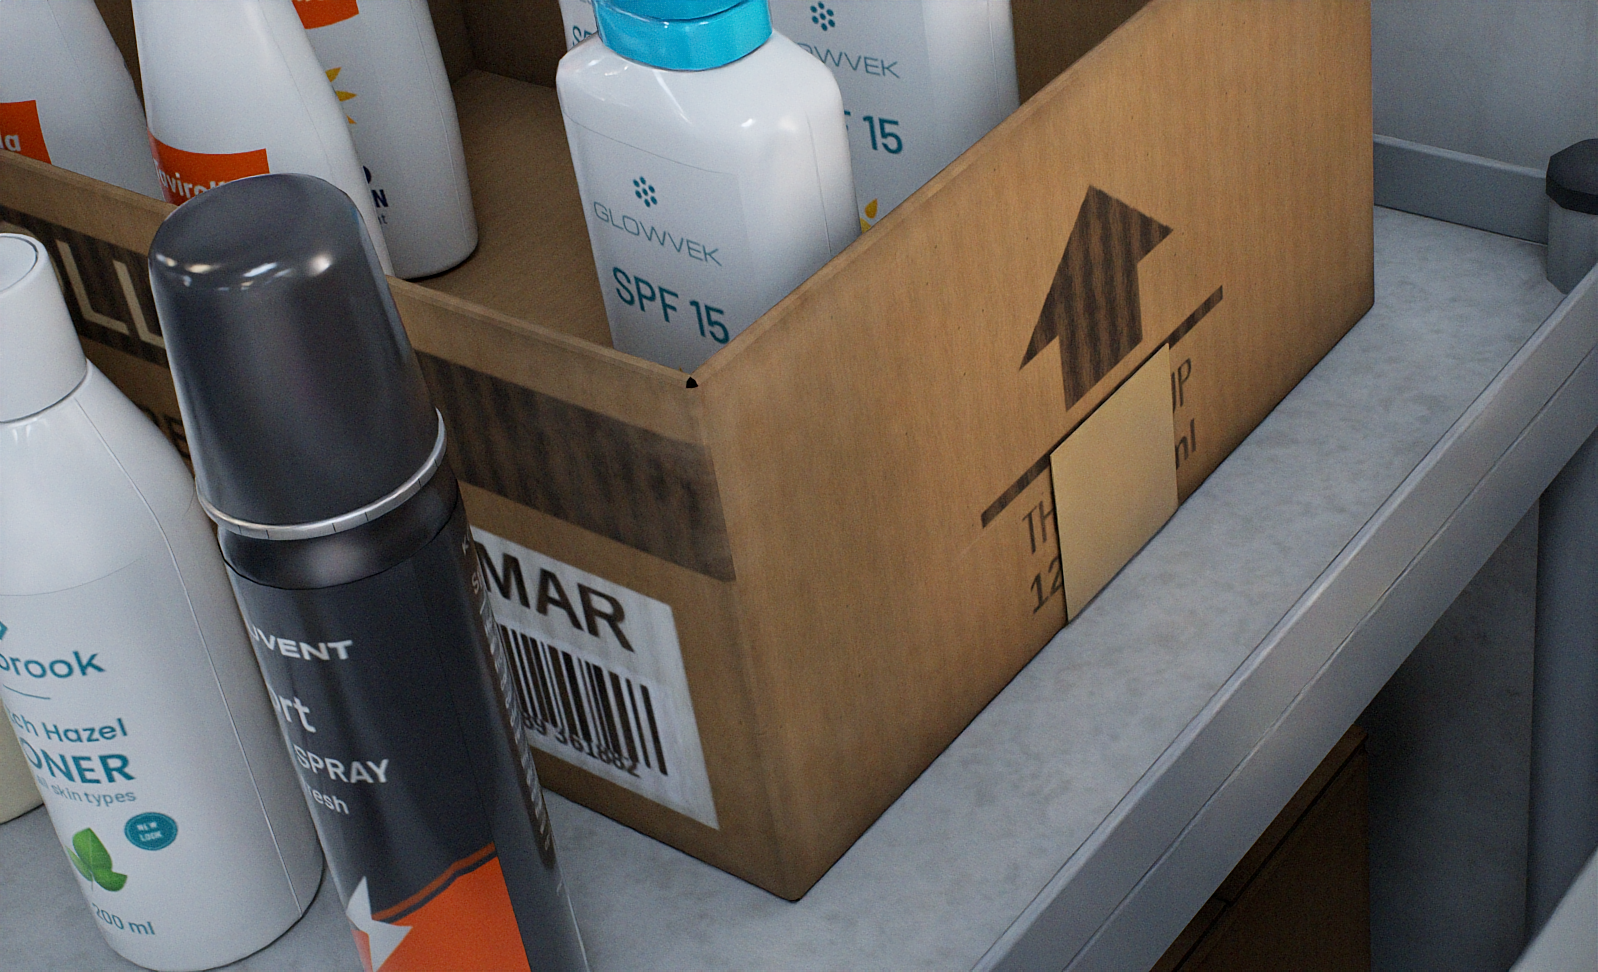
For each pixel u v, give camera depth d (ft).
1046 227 1.767
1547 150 2.379
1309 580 1.958
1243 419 2.089
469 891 1.559
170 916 1.753
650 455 1.569
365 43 2.310
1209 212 1.946
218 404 1.356
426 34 2.348
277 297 1.320
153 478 1.614
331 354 1.347
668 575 1.630
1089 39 2.256
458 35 2.784
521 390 1.618
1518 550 2.666
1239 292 2.021
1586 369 2.149
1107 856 1.690
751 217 1.640
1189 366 1.989
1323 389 2.150
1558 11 2.293
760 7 1.624
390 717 1.470
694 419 1.524
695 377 1.512
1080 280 1.824
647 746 1.761
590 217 1.761
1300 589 1.951
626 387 1.547
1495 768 2.861
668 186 1.666
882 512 1.705
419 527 1.427
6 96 2.106
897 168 1.896
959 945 1.712
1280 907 2.574
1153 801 1.722
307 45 1.995
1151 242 1.888
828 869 1.781
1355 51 2.063
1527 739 2.806
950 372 1.722
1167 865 1.768
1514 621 2.724
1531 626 2.713
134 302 1.866
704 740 1.711
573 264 2.454
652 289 1.743
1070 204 1.783
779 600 1.638
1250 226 2.004
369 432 1.377
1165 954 2.425
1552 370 2.087
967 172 1.672
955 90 1.843
